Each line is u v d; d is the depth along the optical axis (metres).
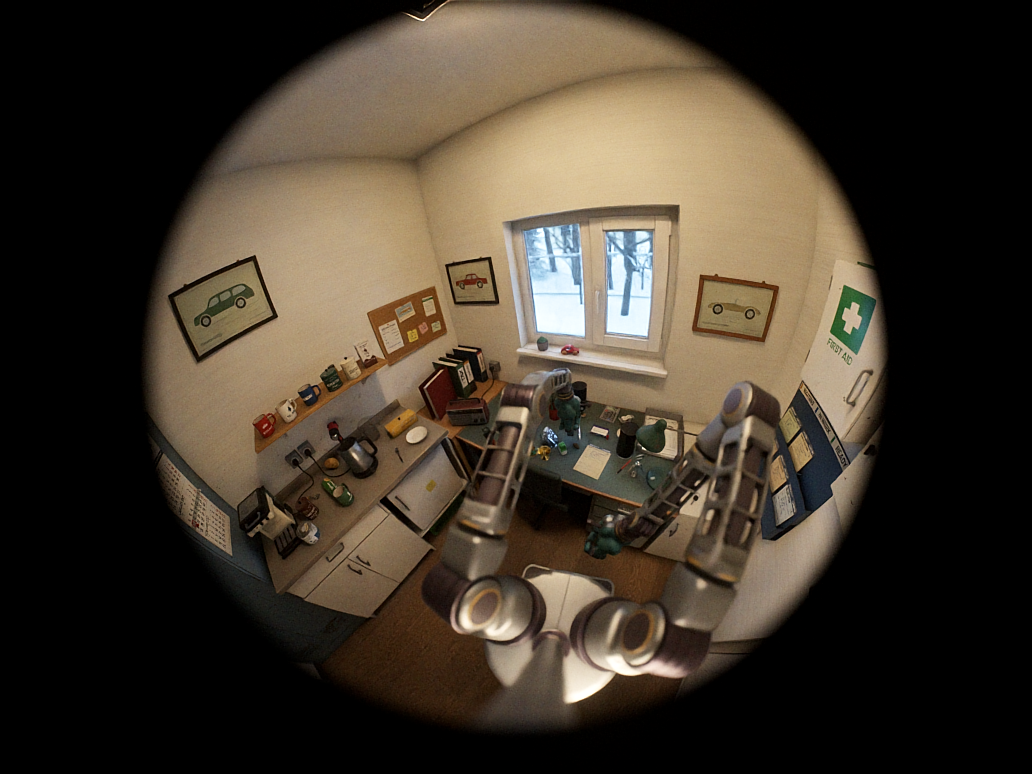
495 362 1.916
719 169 0.566
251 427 0.767
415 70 0.422
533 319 1.671
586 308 1.400
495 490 0.437
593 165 0.851
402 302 1.528
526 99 0.760
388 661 0.645
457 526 0.389
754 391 0.312
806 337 0.573
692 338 1.030
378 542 0.973
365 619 0.872
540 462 1.233
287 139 0.475
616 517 0.683
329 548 0.708
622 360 1.358
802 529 0.344
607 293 1.284
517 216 1.203
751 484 0.254
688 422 1.241
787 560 0.339
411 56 0.342
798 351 0.633
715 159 0.551
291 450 0.970
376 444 1.291
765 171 0.443
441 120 0.849
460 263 1.583
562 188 0.992
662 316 1.145
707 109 0.431
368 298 1.310
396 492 1.103
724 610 0.155
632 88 0.530
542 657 0.134
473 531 0.368
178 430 0.404
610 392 1.497
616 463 1.129
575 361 1.463
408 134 0.902
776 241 0.566
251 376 0.765
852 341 0.244
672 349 1.124
